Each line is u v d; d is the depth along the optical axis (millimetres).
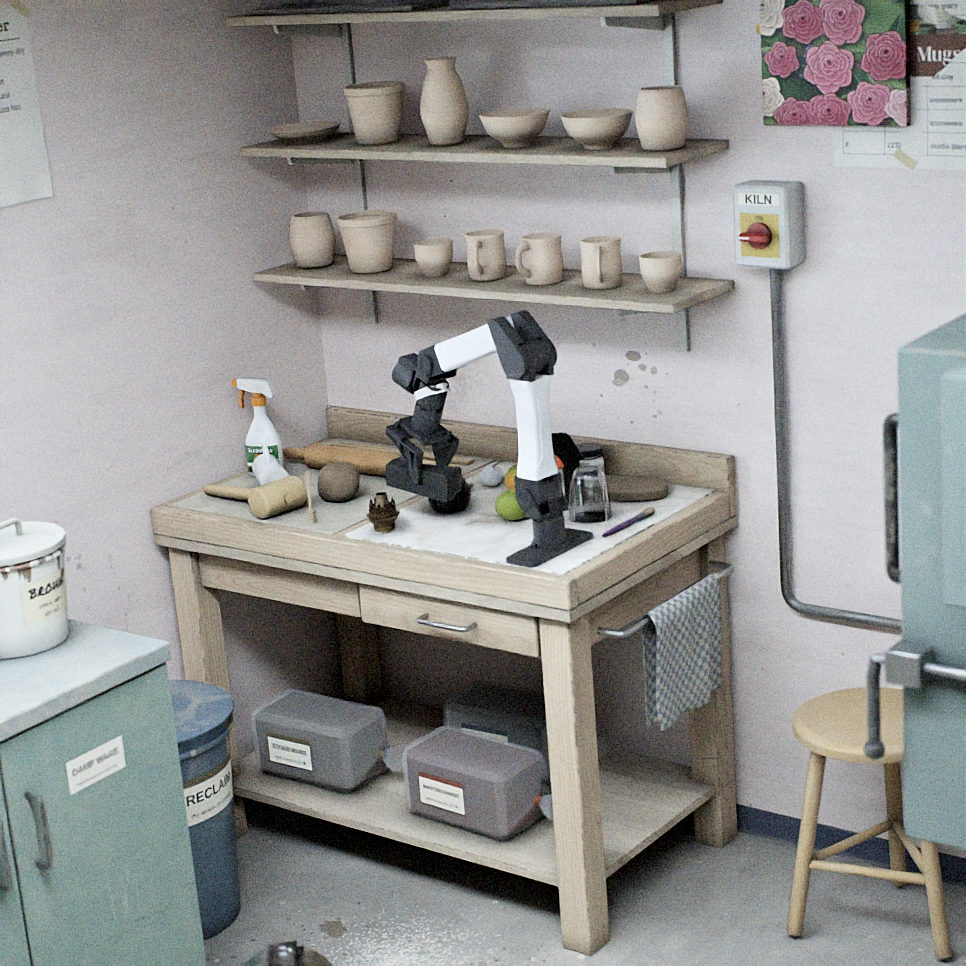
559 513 3853
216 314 4480
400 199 4509
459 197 4407
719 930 4031
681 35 3963
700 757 4320
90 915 3554
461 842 4156
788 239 3869
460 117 4150
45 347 4097
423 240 4329
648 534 3934
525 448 3823
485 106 4296
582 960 3962
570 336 4333
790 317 3995
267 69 4518
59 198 4080
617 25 3833
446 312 4521
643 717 4511
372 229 4340
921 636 2884
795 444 4071
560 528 3847
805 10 3767
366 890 4303
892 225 3807
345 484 4258
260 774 4549
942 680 2884
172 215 4337
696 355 4153
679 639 3913
